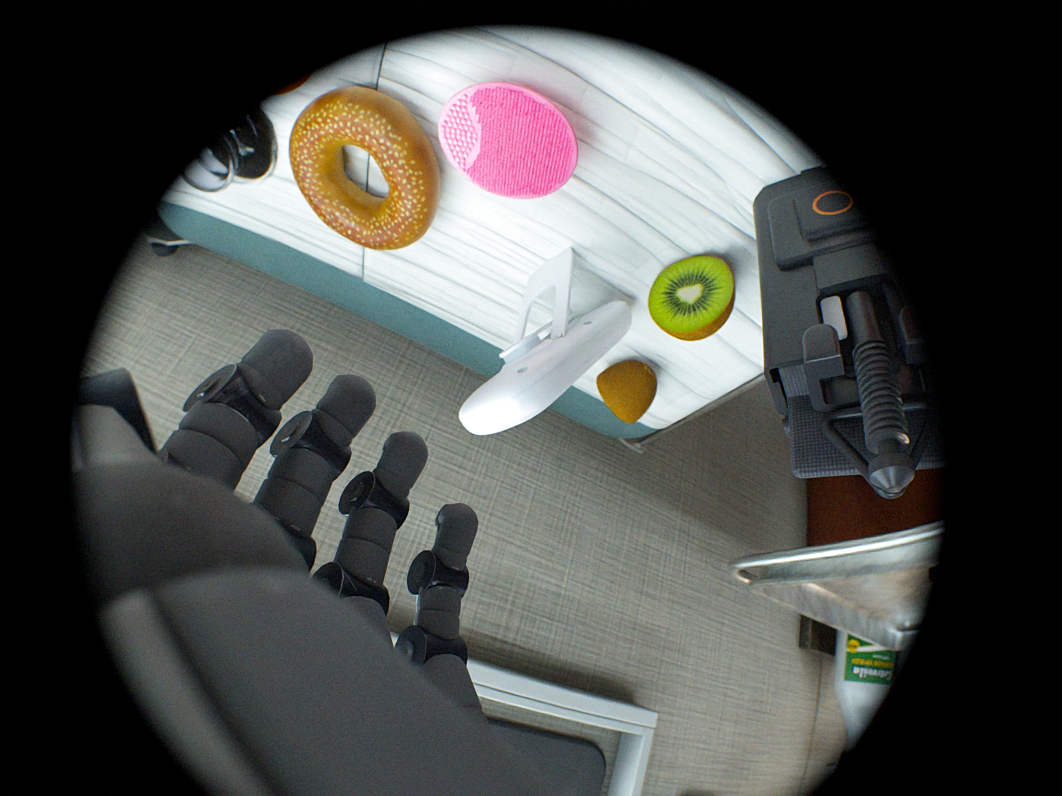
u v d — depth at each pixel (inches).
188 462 2.37
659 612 19.22
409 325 14.72
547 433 19.94
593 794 15.16
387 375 17.79
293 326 16.87
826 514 24.21
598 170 7.81
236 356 15.60
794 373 5.07
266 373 3.02
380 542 3.78
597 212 8.70
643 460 21.65
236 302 16.21
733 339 10.61
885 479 3.58
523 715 15.56
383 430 16.99
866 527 21.18
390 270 12.25
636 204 8.23
